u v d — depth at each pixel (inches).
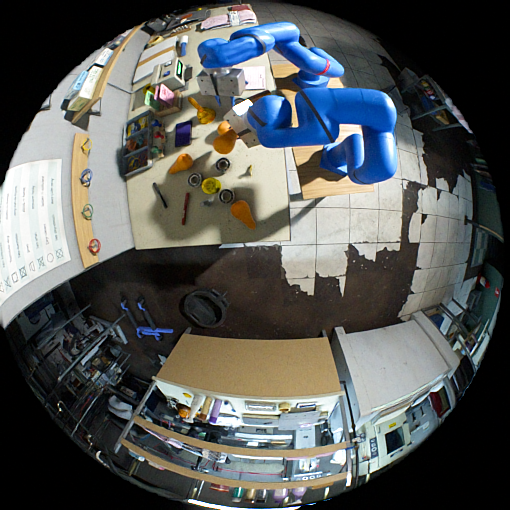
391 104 5.73
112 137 21.03
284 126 11.22
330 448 21.93
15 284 5.75
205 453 24.63
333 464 51.30
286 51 9.66
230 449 26.25
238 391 46.96
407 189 48.42
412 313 62.32
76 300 101.76
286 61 38.69
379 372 41.98
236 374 54.19
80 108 9.51
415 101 30.00
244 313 74.63
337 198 55.34
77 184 15.84
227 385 49.49
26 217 7.74
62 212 14.36
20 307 6.07
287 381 49.16
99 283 86.10
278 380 50.11
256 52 8.12
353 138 15.83
